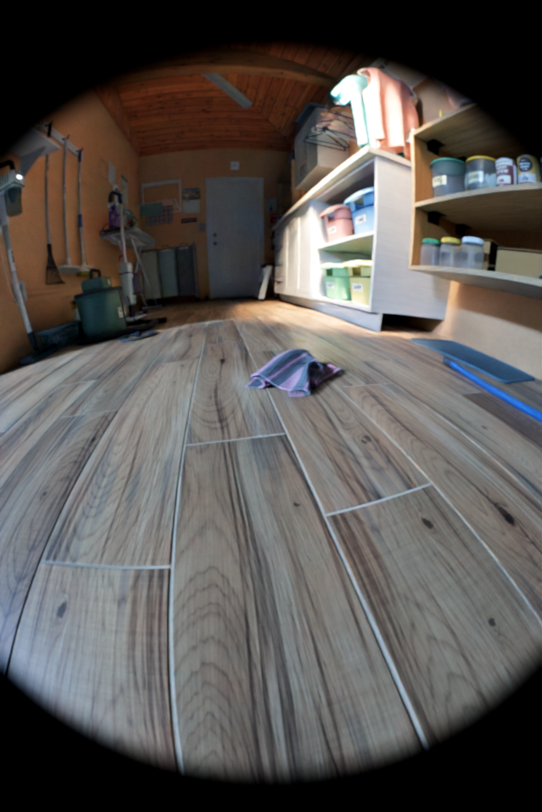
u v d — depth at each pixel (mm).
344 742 59
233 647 122
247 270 3673
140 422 384
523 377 622
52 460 285
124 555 180
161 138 1969
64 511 211
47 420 388
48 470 266
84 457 298
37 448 307
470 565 155
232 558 189
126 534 200
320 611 146
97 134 1045
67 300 1345
